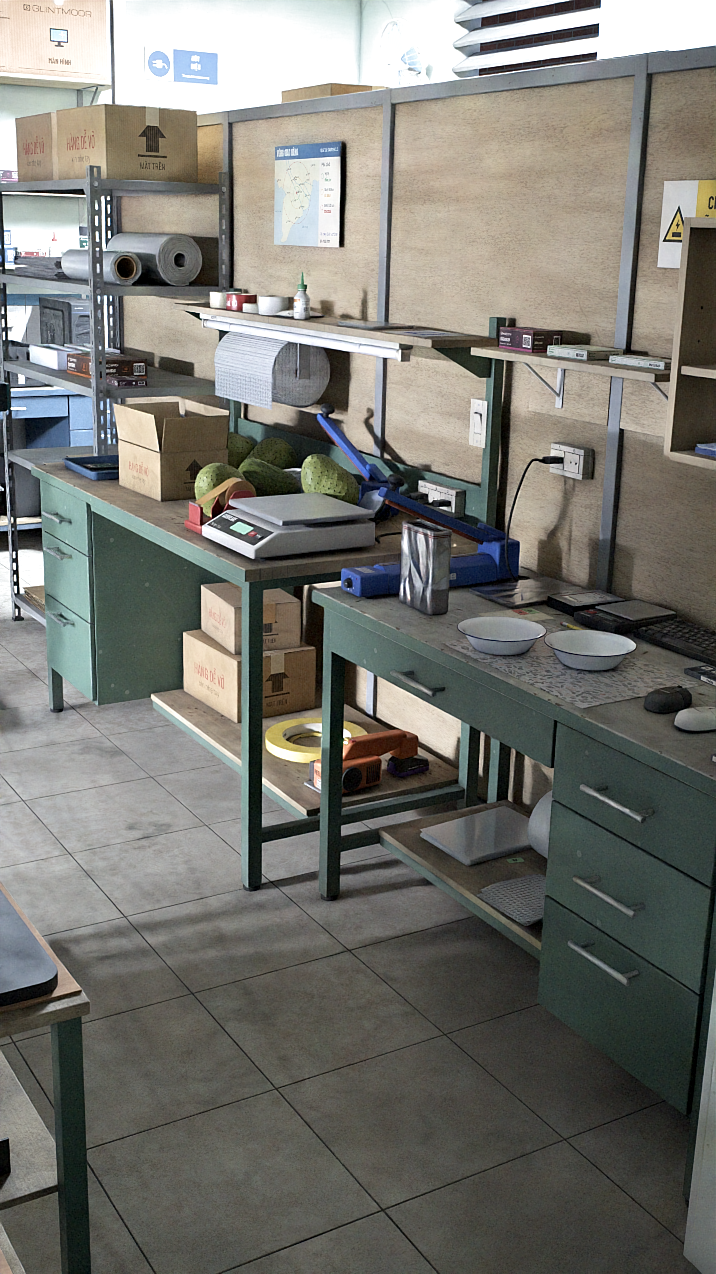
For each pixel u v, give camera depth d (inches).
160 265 185.80
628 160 119.03
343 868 143.21
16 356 270.51
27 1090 105.04
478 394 143.20
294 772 150.19
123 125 178.82
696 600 119.48
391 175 151.71
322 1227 91.46
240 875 141.02
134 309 220.27
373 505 145.74
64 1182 65.96
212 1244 89.64
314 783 145.40
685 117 113.55
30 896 135.36
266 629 165.37
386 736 147.54
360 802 143.89
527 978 122.95
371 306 159.01
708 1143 83.72
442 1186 95.80
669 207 116.15
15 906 71.95
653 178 117.58
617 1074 109.15
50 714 185.68
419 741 161.82
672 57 113.21
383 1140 100.43
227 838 149.48
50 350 207.77
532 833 128.81
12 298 282.23
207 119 188.19
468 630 112.36
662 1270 88.44
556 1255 89.51
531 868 128.94
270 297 161.50
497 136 135.16
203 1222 91.61
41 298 281.62
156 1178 95.73
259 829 136.16
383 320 156.02
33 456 216.39
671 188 115.68
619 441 124.79
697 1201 85.32
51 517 169.80
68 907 133.40
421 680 114.94
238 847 147.38
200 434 156.85
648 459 122.46
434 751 159.24
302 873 141.84
